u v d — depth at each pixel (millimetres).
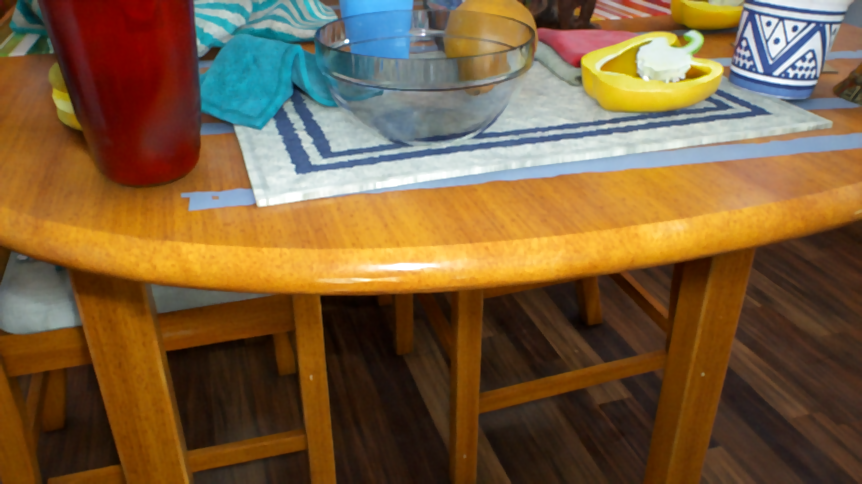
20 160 459
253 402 1372
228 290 364
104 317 662
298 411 1349
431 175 426
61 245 376
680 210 392
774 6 524
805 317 1605
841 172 435
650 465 1071
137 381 703
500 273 359
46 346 869
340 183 414
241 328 932
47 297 844
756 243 396
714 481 1196
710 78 480
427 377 1433
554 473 1213
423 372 1446
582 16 752
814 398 1372
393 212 391
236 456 1028
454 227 376
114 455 1255
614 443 1273
